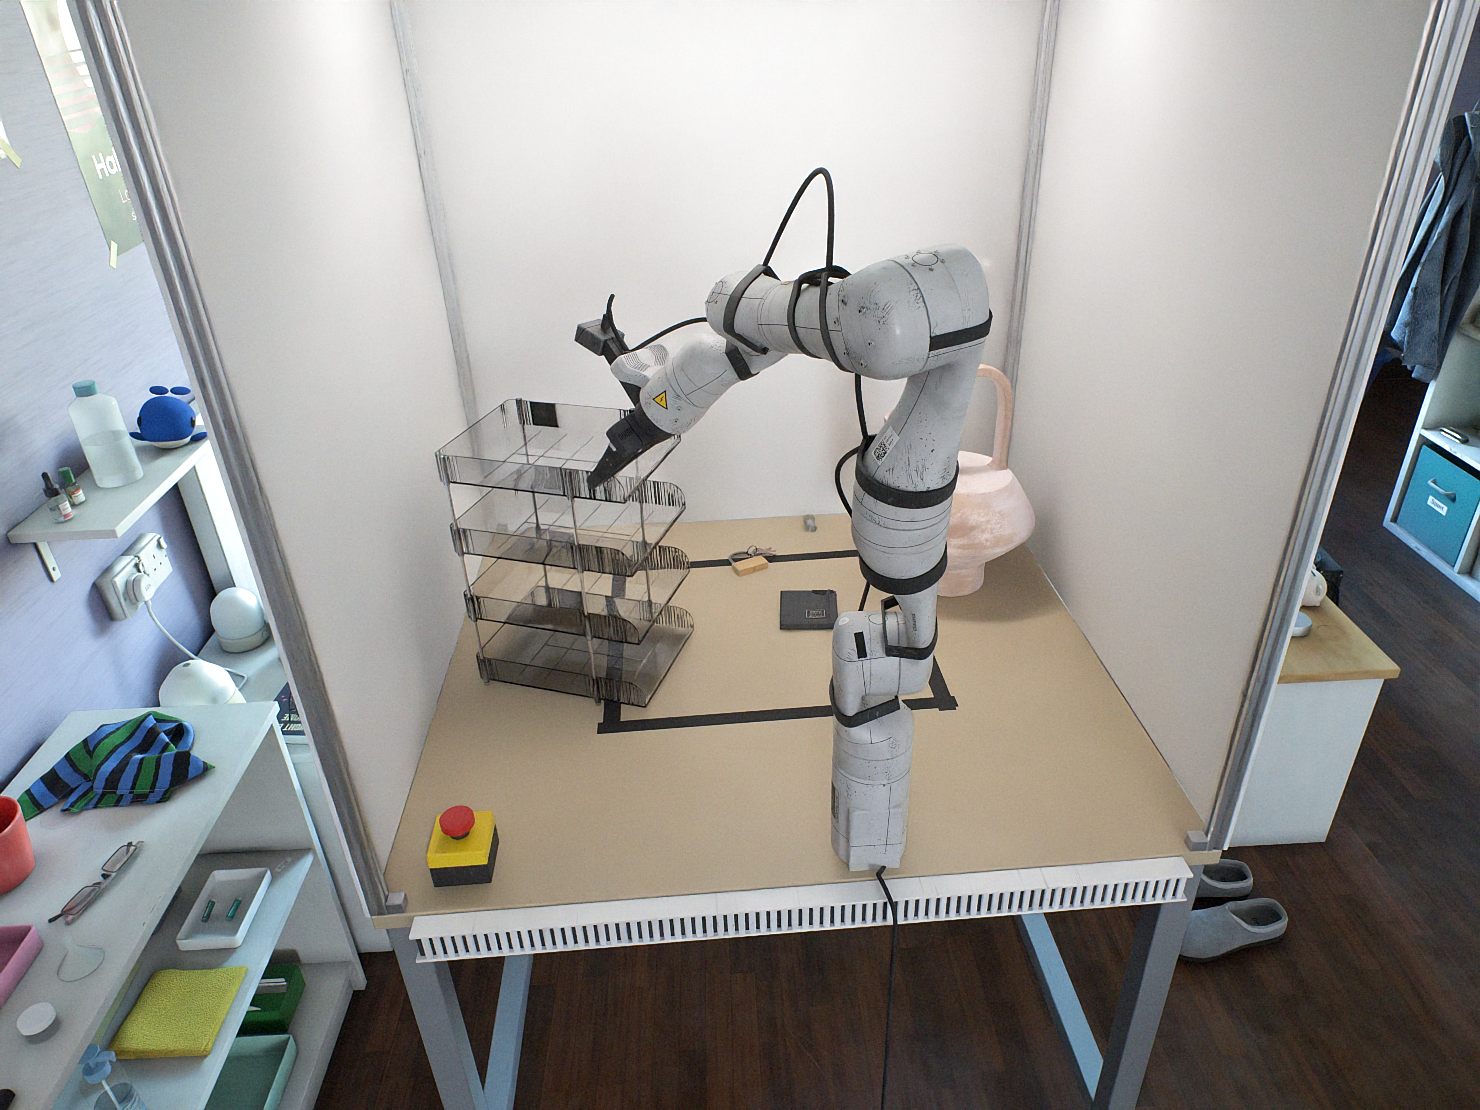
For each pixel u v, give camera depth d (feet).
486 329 5.725
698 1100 5.867
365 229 4.237
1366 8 2.837
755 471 6.301
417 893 3.869
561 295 5.659
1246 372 3.561
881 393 6.099
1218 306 3.720
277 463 3.191
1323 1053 6.004
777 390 6.040
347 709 3.675
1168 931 4.212
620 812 4.214
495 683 5.019
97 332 5.979
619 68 5.102
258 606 6.851
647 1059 6.099
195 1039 4.815
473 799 4.307
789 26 5.062
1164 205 4.084
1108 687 4.845
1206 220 3.766
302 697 3.248
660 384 3.710
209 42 2.899
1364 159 2.884
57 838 4.611
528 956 5.922
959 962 6.629
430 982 4.036
